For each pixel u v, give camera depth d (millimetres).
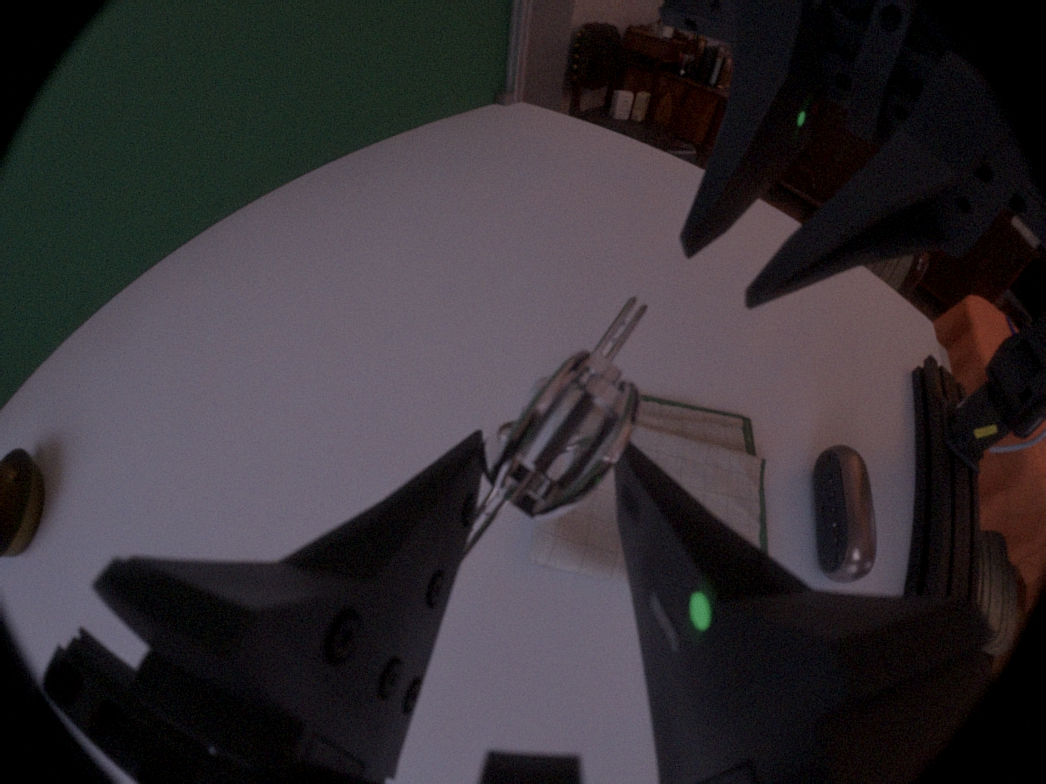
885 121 70
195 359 282
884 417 311
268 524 217
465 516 85
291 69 350
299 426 259
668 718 52
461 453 87
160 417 247
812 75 72
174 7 184
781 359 339
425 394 284
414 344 309
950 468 240
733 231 469
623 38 1625
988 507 512
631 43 1612
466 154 519
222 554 200
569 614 207
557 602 211
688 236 85
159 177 300
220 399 264
